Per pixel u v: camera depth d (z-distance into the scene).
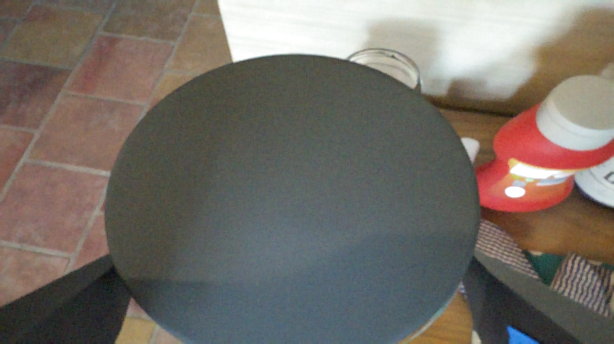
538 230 0.503
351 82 0.110
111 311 0.111
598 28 0.454
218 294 0.102
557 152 0.380
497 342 0.107
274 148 0.108
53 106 1.523
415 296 0.099
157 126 0.111
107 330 0.110
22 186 1.398
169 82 1.550
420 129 0.107
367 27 0.509
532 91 0.552
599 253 0.490
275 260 0.103
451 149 0.105
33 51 1.626
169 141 0.110
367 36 0.521
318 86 0.110
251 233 0.104
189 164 0.109
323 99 0.110
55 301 0.093
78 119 1.497
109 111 1.507
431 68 0.548
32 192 1.389
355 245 0.102
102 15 1.691
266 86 0.111
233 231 0.105
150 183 0.108
